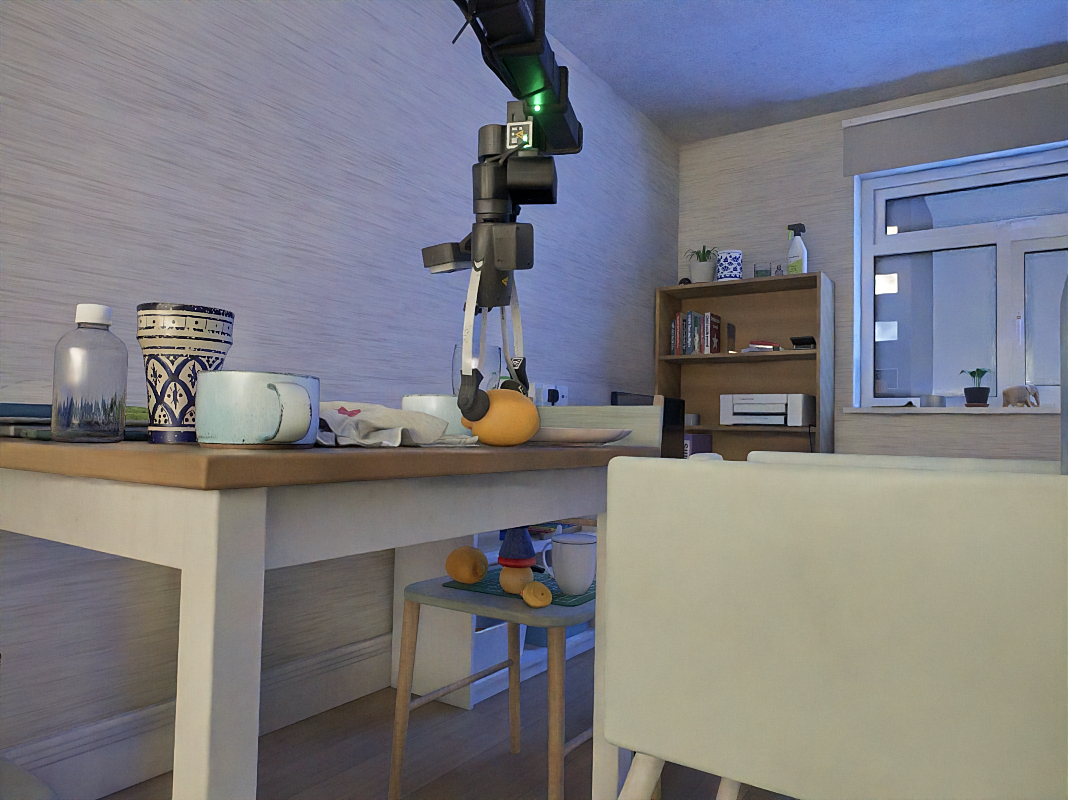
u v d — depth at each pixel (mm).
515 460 796
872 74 3190
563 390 2975
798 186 3650
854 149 3480
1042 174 3261
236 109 1753
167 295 1609
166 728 1584
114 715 1511
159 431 699
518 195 848
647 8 2730
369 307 2106
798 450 3561
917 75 3190
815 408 3479
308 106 1930
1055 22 2764
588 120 3176
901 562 432
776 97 3427
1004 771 399
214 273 1703
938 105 3281
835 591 452
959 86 3274
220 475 503
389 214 2175
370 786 1541
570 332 3041
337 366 2007
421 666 2071
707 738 492
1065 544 389
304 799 1481
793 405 3285
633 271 3536
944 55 3019
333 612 1991
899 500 434
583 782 1578
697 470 505
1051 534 392
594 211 3216
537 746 1753
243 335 1766
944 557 420
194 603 541
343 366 2025
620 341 3418
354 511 658
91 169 1479
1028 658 396
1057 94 3043
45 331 1408
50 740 1396
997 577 405
